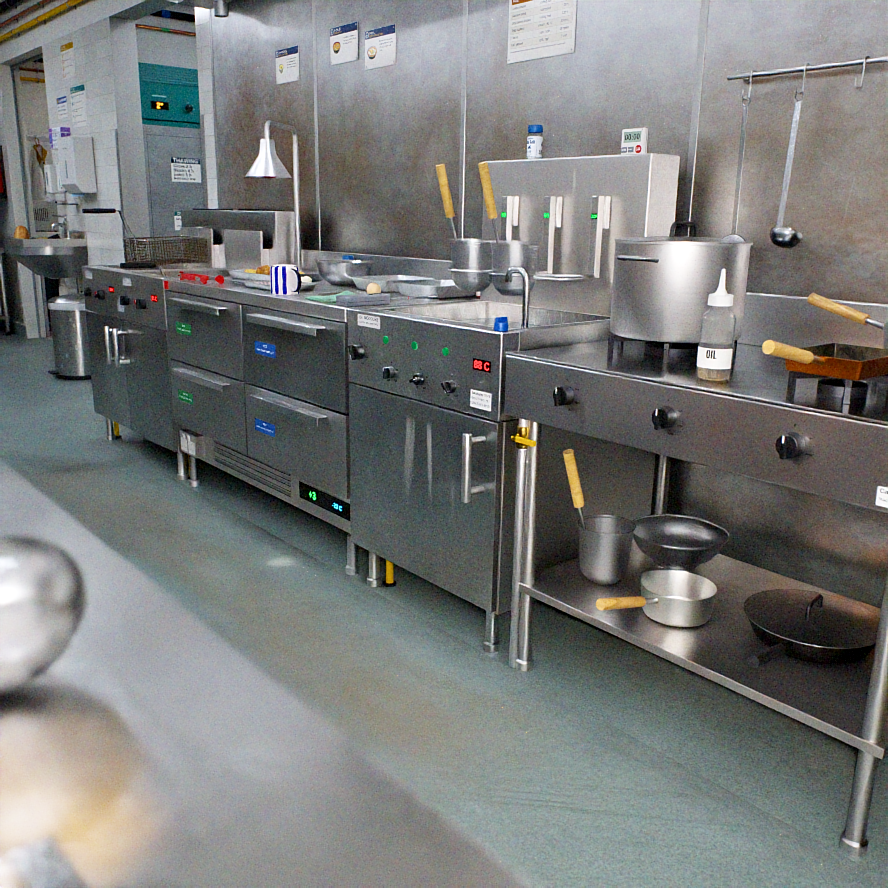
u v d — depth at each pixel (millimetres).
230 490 3383
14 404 4794
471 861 276
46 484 3418
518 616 2059
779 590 1889
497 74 2728
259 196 3965
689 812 1593
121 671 386
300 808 300
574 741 1803
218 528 2976
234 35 3913
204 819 293
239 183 4088
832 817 1586
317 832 288
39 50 6044
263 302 2692
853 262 1981
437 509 2180
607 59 2405
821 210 2018
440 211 3034
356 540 2494
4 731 341
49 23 5679
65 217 5858
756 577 2090
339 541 2877
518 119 2690
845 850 1497
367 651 2158
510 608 2120
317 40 3434
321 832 288
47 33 5736
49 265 5676
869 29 1878
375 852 280
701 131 2221
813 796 1643
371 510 2410
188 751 330
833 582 2137
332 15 3334
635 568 2131
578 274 2336
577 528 2224
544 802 1613
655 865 1461
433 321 2089
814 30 1967
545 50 2563
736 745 1798
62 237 5983
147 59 6024
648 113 2332
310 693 1965
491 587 2066
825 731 1492
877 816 1591
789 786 1671
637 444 1668
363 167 3333
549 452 2092
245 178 4037
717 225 2227
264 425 2811
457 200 2958
